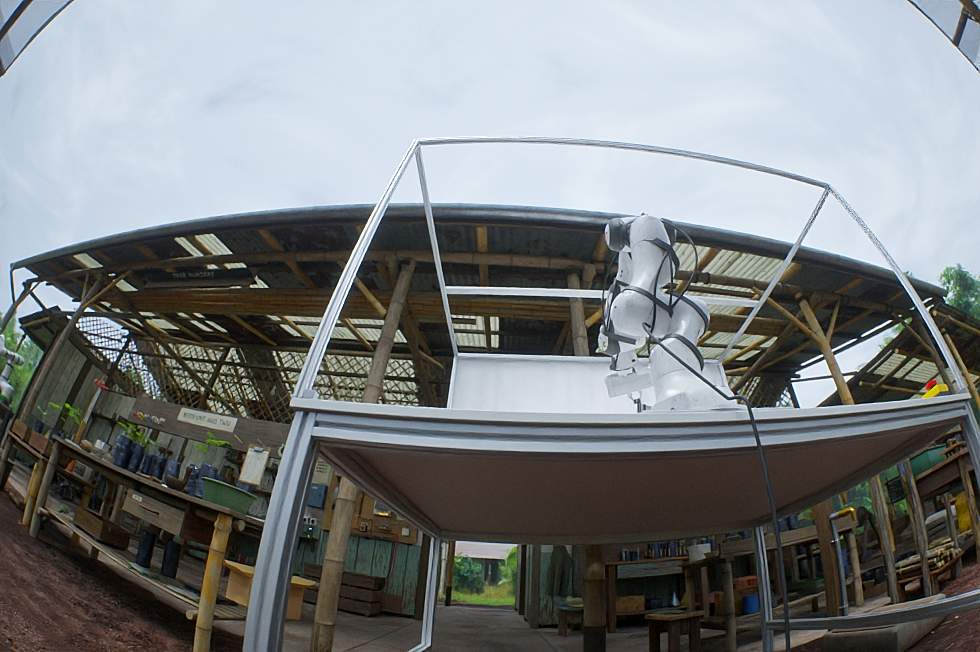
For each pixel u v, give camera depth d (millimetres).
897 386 4304
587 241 2860
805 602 2300
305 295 3163
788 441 498
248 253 2823
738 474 770
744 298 3509
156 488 1045
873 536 5421
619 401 1992
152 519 980
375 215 864
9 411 1680
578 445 518
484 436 540
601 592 1481
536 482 796
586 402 1994
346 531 1637
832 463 769
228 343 5505
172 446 4296
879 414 506
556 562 3781
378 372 2184
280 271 3373
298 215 2450
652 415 531
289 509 457
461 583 10323
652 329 814
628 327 832
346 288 722
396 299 2530
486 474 760
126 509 974
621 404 1981
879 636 608
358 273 3515
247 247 3034
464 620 3848
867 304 2798
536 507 1024
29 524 783
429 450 532
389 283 3409
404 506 1048
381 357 2245
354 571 3715
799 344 4588
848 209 981
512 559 15070
